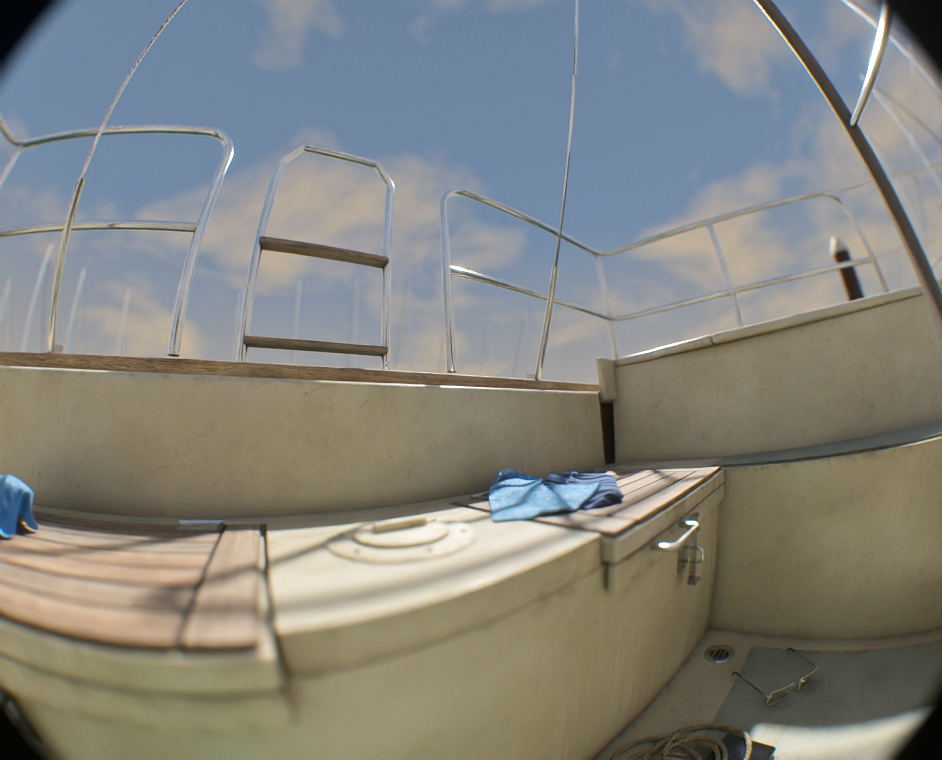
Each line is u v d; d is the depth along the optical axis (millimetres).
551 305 895
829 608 304
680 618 435
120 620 94
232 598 172
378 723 159
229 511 422
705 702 311
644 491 494
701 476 522
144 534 256
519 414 794
